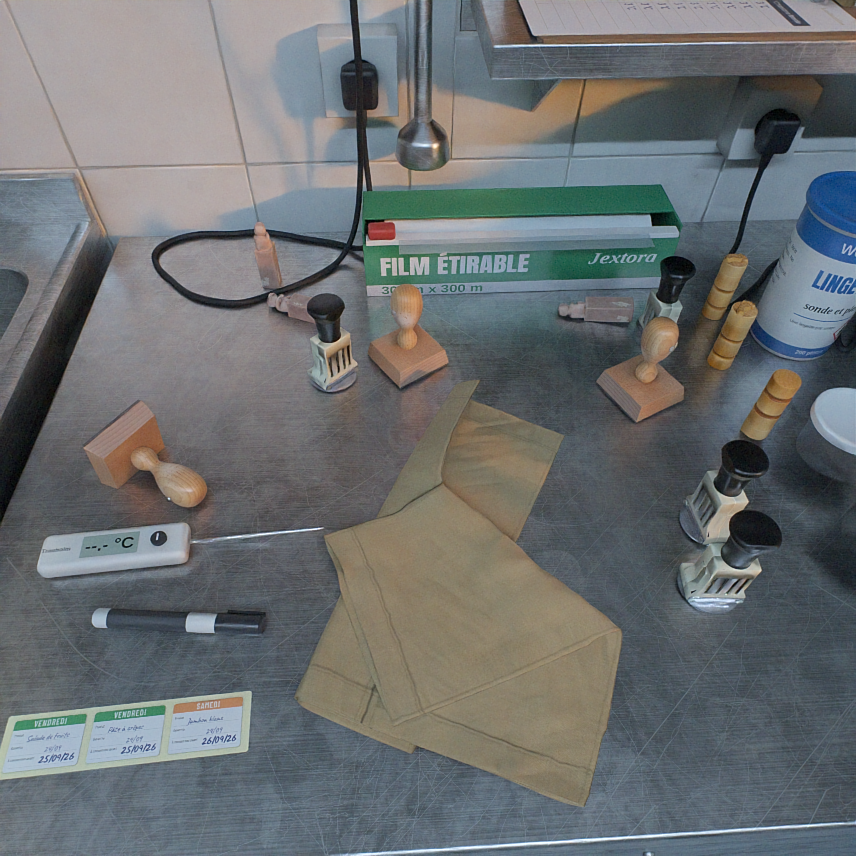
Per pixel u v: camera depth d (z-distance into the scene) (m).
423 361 0.678
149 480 0.604
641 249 0.745
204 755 0.456
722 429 0.649
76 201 0.795
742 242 0.851
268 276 0.769
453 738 0.460
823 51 0.569
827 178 0.632
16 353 0.666
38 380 0.682
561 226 0.749
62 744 0.459
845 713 0.477
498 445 0.630
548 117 0.776
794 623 0.521
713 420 0.656
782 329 0.692
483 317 0.753
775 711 0.478
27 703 0.478
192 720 0.470
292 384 0.683
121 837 0.425
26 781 0.445
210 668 0.495
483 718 0.471
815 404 0.597
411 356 0.681
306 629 0.515
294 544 0.563
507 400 0.671
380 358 0.689
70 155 0.780
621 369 0.671
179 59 0.705
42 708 0.475
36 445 0.630
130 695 0.482
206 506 0.587
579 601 0.512
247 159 0.795
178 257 0.822
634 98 0.764
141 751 0.456
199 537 0.567
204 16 0.675
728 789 0.445
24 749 0.457
